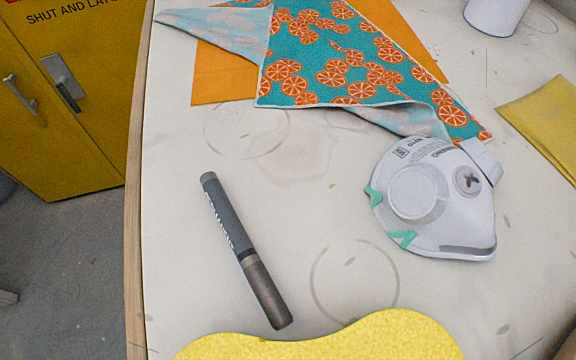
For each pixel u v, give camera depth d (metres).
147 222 0.237
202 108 0.307
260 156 0.273
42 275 1.044
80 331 0.939
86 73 0.770
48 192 1.119
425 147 0.222
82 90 0.806
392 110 0.300
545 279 0.206
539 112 0.303
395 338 0.133
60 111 0.835
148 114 0.304
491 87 0.331
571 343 0.156
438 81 0.329
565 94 0.304
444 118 0.298
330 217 0.240
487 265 0.215
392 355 0.128
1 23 0.579
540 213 0.238
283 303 0.190
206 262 0.220
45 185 1.080
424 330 0.134
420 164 0.206
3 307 0.966
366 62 0.345
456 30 0.400
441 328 0.134
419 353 0.128
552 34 0.415
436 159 0.208
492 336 0.186
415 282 0.210
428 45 0.374
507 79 0.341
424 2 0.445
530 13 0.452
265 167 0.267
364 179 0.259
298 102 0.304
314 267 0.218
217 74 0.336
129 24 0.701
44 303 0.985
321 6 0.421
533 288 0.203
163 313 0.199
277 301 0.188
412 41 0.376
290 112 0.303
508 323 0.190
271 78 0.322
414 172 0.201
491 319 0.193
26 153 0.921
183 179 0.260
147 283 0.210
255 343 0.133
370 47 0.363
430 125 0.263
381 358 0.128
